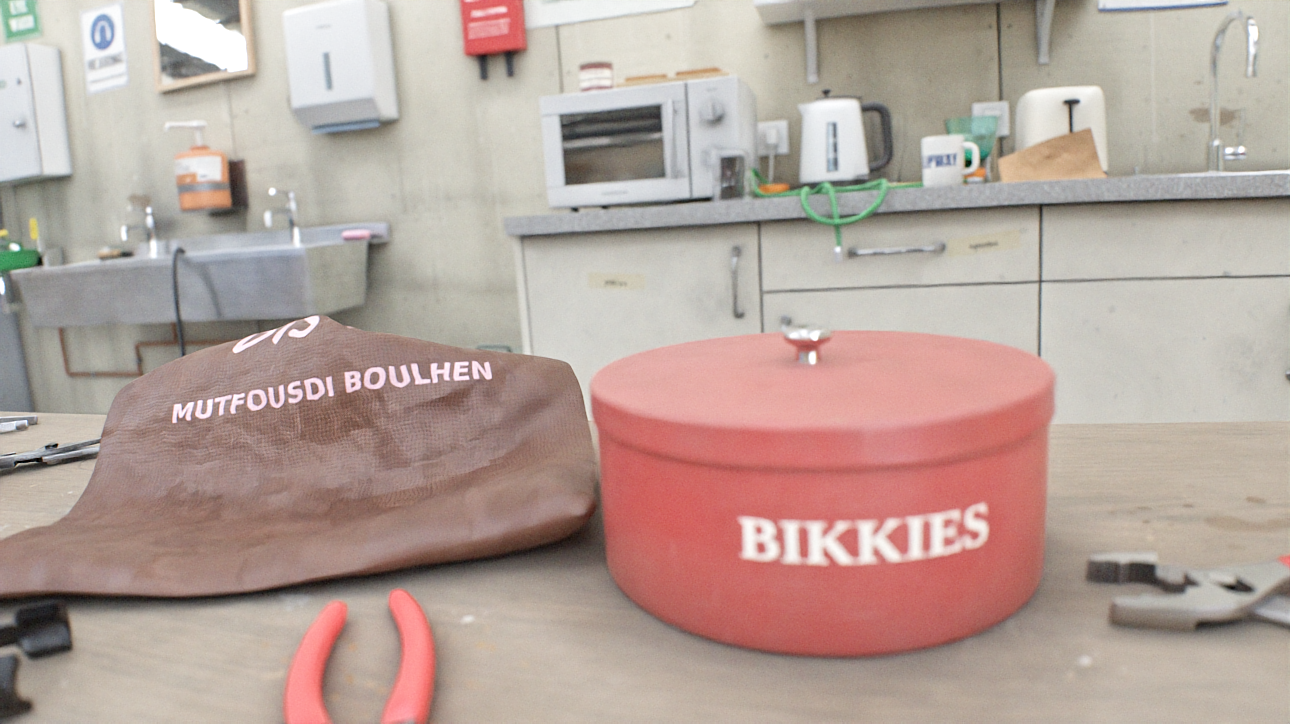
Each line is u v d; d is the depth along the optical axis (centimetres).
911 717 24.6
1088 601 30.4
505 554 39.0
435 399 50.5
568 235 170.4
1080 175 158.5
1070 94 158.9
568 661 29.2
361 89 226.5
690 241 163.5
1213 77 173.6
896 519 27.1
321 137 247.7
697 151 177.3
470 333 246.0
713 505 28.7
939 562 27.6
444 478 49.1
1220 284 138.4
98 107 270.4
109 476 49.4
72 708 26.9
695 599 29.9
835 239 146.5
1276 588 27.9
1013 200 142.4
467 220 239.5
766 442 27.1
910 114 201.5
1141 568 31.2
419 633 29.8
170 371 53.6
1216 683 24.1
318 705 25.1
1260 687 23.8
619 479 32.6
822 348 38.8
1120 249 142.4
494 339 244.2
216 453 50.3
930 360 34.6
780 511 27.6
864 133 205.3
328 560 36.0
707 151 176.7
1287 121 177.8
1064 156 160.1
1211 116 175.5
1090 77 188.5
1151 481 42.0
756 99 205.3
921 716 24.6
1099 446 48.5
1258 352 138.4
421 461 49.8
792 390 30.9
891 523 27.1
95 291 234.0
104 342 288.0
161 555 36.8
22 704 26.5
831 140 179.9
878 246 153.9
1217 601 27.2
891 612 27.7
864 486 26.9
